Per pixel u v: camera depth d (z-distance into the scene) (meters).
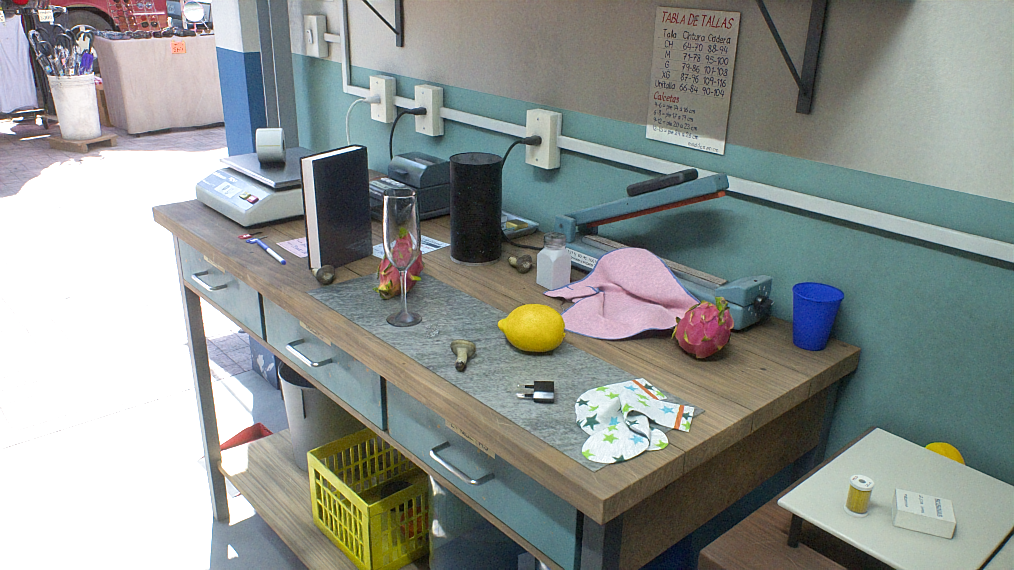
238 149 2.614
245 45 2.417
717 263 1.443
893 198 1.179
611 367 1.186
